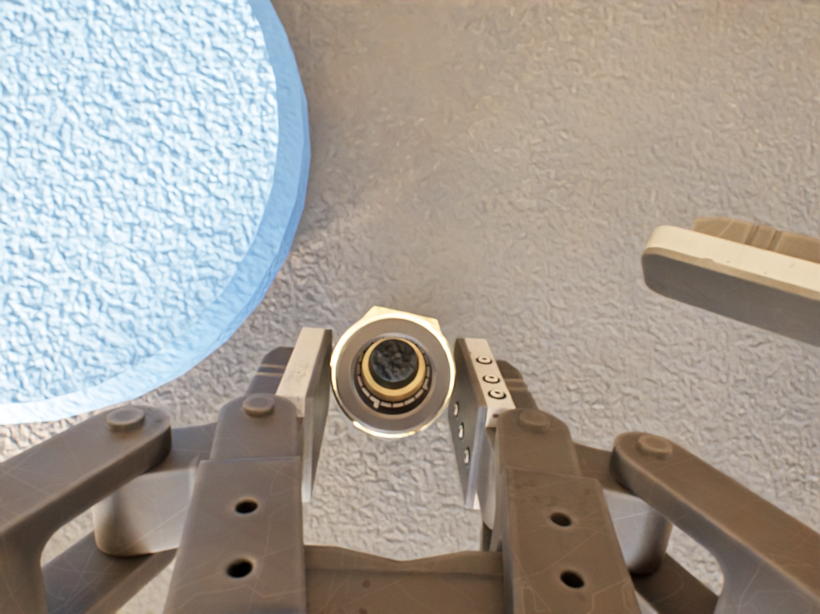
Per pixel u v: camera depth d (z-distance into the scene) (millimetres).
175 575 52
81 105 131
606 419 162
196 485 64
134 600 157
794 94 166
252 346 159
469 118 162
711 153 165
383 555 159
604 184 163
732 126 165
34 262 130
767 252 104
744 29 166
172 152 131
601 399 162
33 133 130
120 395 134
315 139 160
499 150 162
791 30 166
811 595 64
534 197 162
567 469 83
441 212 161
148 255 131
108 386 131
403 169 161
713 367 164
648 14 164
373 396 122
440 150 161
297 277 159
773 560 69
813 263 100
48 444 77
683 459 89
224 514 60
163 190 131
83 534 156
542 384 162
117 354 130
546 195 163
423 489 160
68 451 76
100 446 78
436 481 160
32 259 130
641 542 89
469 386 113
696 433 163
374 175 161
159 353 131
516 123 162
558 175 163
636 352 163
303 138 137
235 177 132
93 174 130
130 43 131
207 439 91
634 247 163
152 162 131
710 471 86
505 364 130
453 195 161
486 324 161
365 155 161
